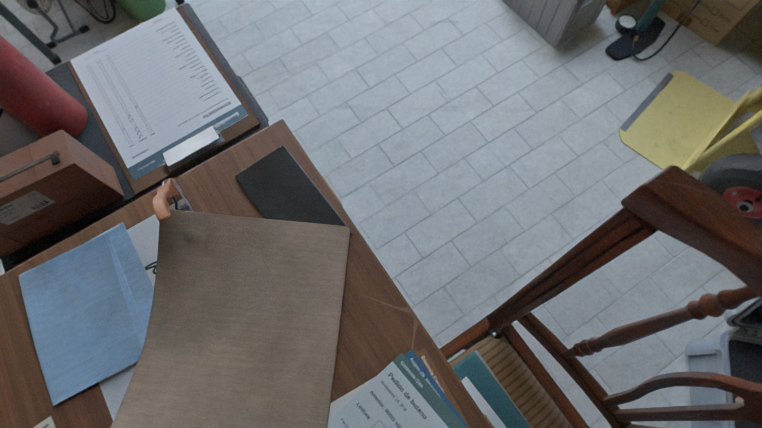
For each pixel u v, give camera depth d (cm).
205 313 47.7
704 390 105.5
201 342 46.9
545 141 138.9
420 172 136.7
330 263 48.8
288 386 45.0
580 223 128.8
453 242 128.3
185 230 47.7
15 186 56.5
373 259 50.0
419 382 45.0
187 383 45.1
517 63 149.9
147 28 80.1
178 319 47.5
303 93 149.0
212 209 53.0
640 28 145.5
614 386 112.9
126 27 162.6
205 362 46.1
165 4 164.9
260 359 46.1
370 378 45.5
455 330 119.4
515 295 62.3
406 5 161.0
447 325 120.0
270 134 56.4
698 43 149.9
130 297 49.1
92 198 64.7
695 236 33.9
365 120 144.2
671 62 147.6
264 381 45.3
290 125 144.7
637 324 47.9
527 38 153.5
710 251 34.2
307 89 149.5
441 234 129.3
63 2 168.3
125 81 76.0
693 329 117.1
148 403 43.8
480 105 144.5
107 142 72.2
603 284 122.2
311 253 49.1
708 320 117.7
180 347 46.8
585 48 151.0
